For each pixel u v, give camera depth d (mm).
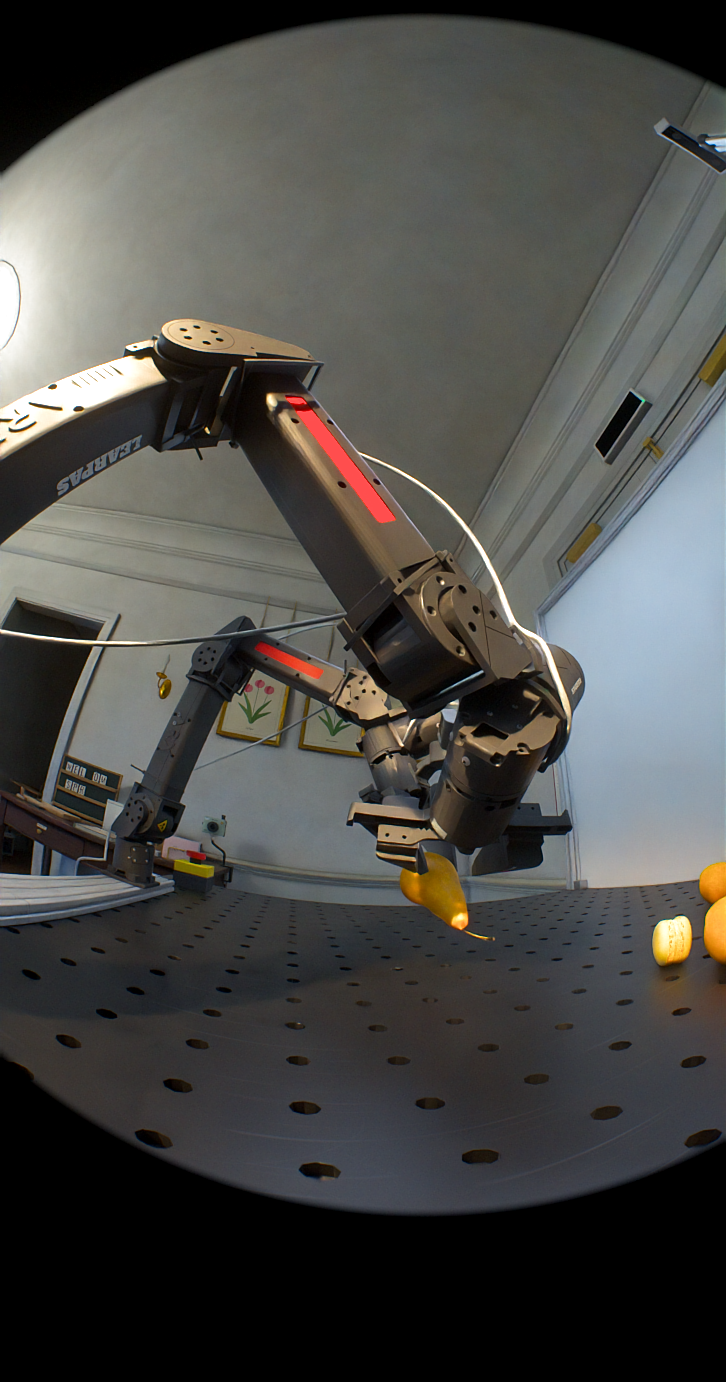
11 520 102
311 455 203
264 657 531
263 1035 98
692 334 959
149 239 896
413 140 676
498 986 204
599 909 474
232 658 550
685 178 541
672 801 644
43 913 115
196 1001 114
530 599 2077
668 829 624
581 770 971
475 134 629
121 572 2403
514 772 190
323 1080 66
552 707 210
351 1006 162
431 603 193
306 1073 69
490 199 972
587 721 1007
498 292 1418
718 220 579
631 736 827
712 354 842
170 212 795
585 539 1576
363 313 1530
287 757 2110
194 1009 103
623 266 1151
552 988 184
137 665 2086
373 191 941
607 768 875
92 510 2429
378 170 834
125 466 2165
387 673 213
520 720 204
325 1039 108
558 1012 138
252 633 268
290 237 1119
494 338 1641
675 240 861
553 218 1021
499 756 182
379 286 1405
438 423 2097
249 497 2522
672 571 804
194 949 207
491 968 255
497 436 2156
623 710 879
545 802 1510
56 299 942
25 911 97
